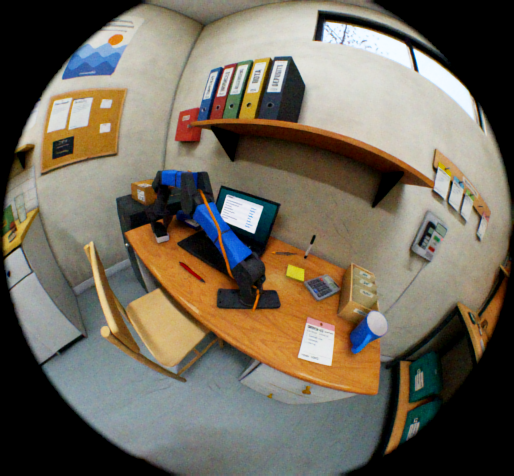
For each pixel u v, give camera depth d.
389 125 0.377
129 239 0.531
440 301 0.379
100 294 0.190
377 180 0.508
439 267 0.386
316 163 0.627
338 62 0.336
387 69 0.213
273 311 0.423
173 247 0.578
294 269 0.614
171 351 0.410
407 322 0.549
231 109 0.467
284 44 0.384
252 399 0.525
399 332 0.591
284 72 0.321
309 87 0.483
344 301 0.439
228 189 0.723
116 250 1.004
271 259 0.663
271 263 0.637
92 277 0.761
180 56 0.578
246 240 0.707
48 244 0.296
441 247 0.368
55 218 0.350
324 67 0.388
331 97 0.460
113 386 0.236
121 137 0.682
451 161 0.216
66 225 0.467
